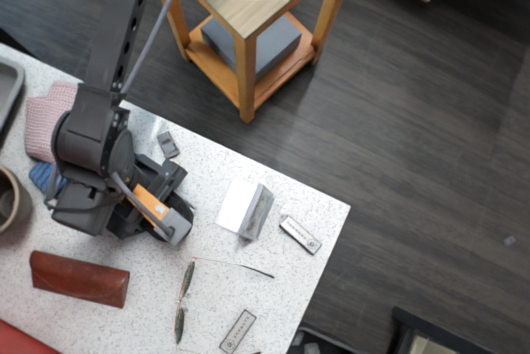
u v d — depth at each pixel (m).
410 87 1.712
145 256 0.713
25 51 1.303
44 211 0.715
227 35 1.450
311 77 1.703
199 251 0.717
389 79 1.713
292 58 1.553
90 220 0.510
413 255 1.635
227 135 1.666
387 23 1.741
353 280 1.618
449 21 1.753
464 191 1.671
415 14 1.751
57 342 0.691
